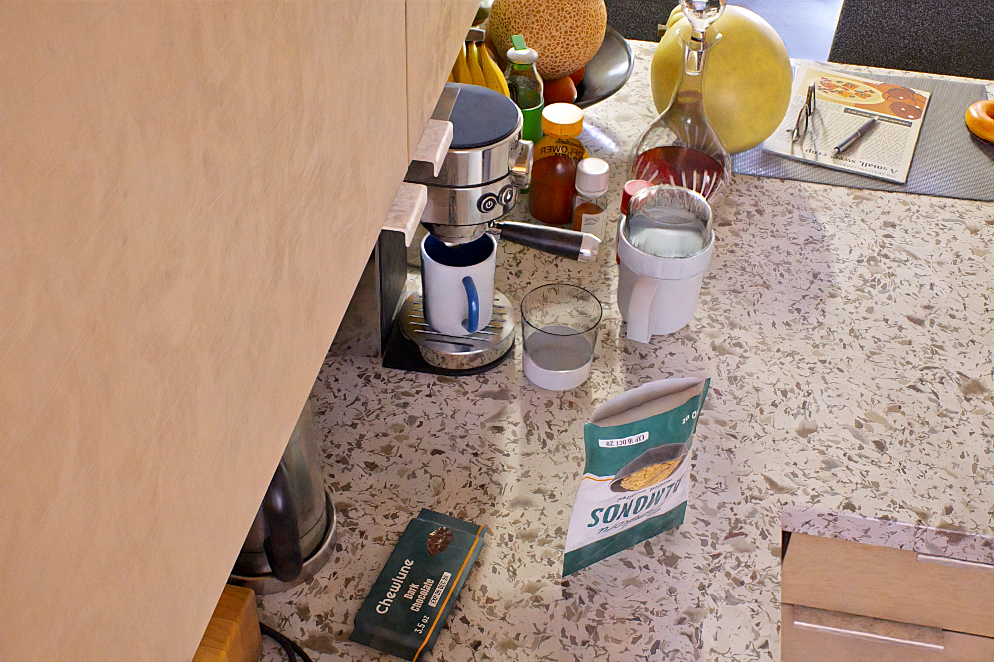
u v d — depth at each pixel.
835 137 1.741
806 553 1.286
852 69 1.911
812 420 1.305
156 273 0.366
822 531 1.226
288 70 0.463
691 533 1.179
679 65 1.613
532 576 1.134
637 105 1.804
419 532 1.153
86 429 0.333
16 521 0.302
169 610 0.418
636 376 1.349
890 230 1.579
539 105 1.542
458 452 1.252
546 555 1.153
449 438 1.267
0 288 0.279
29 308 0.293
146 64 0.338
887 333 1.420
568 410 1.304
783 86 1.611
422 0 0.679
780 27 4.033
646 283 1.323
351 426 1.276
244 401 0.467
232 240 0.428
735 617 1.105
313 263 0.535
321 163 0.525
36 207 0.289
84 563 0.344
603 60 1.775
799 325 1.426
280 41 0.449
